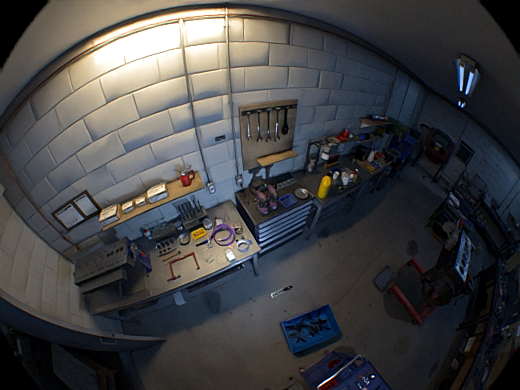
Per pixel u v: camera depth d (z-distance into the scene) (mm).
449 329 1021
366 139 2270
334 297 1868
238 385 1104
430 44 382
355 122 2080
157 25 478
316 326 1566
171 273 1243
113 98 642
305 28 877
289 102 1363
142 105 800
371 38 938
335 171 2190
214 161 1433
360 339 1423
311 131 1786
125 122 797
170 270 1262
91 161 775
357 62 1324
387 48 1062
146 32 474
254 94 1177
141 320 1500
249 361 1338
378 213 2823
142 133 924
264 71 1066
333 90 1500
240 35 776
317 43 1021
